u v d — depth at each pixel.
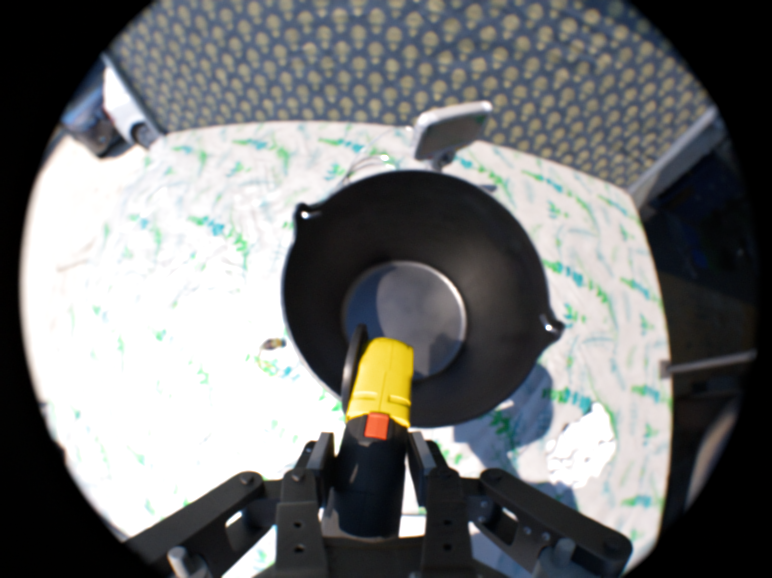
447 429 0.428
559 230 0.602
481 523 0.068
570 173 0.695
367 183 0.343
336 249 0.400
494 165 0.667
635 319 0.525
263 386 0.436
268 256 0.529
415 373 0.459
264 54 0.469
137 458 0.340
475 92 0.546
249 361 0.450
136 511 0.288
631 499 0.352
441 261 0.501
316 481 0.079
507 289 0.375
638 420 0.428
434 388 0.380
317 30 0.420
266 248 0.536
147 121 0.598
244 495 0.059
